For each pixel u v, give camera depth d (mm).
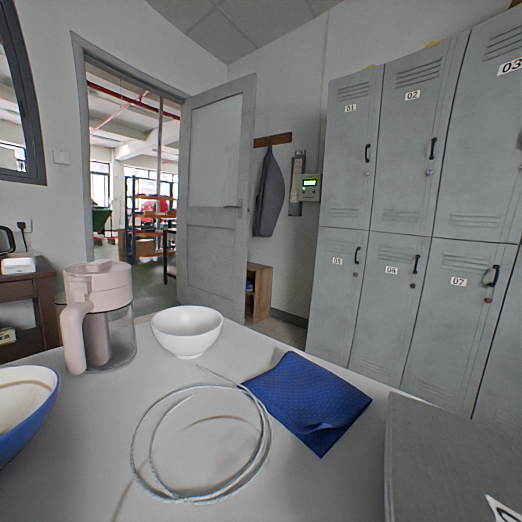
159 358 354
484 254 926
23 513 166
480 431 187
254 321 2127
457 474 154
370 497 180
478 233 932
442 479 150
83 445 207
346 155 1262
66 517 162
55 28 1356
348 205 1289
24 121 1331
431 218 1039
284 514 166
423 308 1095
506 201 870
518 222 856
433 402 1094
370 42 1495
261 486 183
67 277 275
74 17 1411
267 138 2106
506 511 140
